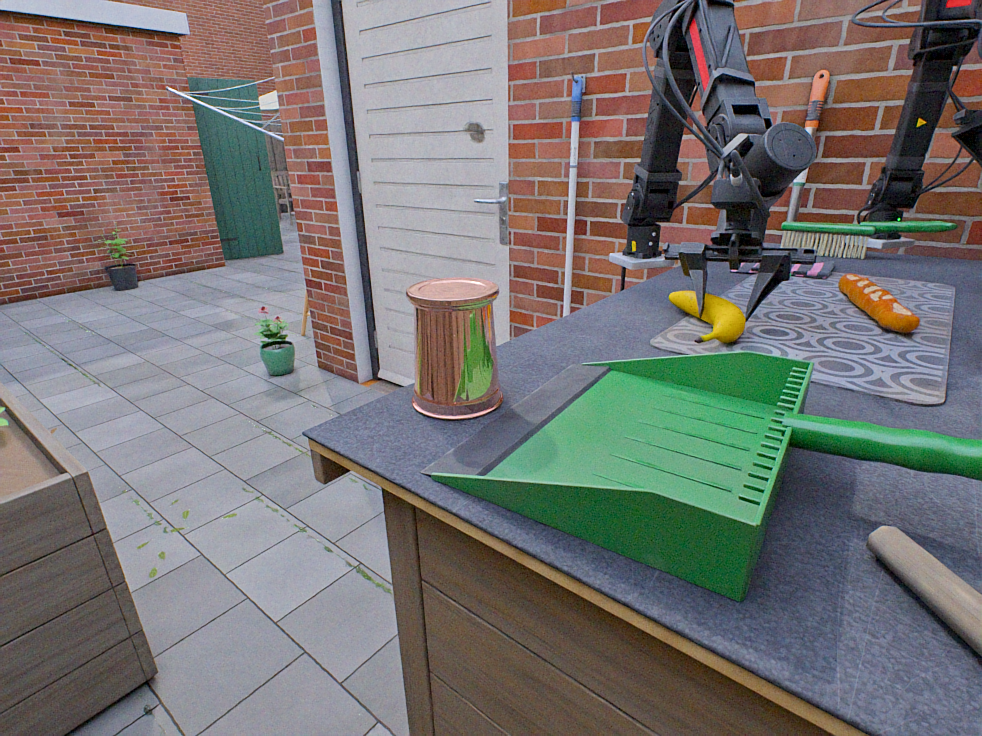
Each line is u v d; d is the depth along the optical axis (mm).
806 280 886
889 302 667
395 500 447
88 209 5147
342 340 3032
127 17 4986
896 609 266
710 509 265
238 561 1751
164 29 5227
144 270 5628
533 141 1888
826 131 1356
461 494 360
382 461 400
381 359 3042
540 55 1775
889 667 237
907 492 354
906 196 1103
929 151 1246
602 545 310
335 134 2598
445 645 471
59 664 1175
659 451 399
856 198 1359
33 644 1128
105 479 2205
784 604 270
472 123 2162
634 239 1005
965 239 1252
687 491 353
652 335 653
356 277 2881
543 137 1859
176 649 1445
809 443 335
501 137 2096
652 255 1012
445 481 370
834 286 846
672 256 700
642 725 345
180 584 1662
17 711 1133
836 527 323
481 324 443
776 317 702
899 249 1335
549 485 318
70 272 5147
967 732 210
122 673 1286
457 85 2153
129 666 1296
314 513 1975
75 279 5190
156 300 4871
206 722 1258
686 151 1580
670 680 317
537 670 397
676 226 1664
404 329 2832
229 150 6236
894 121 1269
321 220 2815
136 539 1859
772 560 298
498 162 2140
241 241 6593
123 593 1247
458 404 454
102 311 4561
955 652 243
